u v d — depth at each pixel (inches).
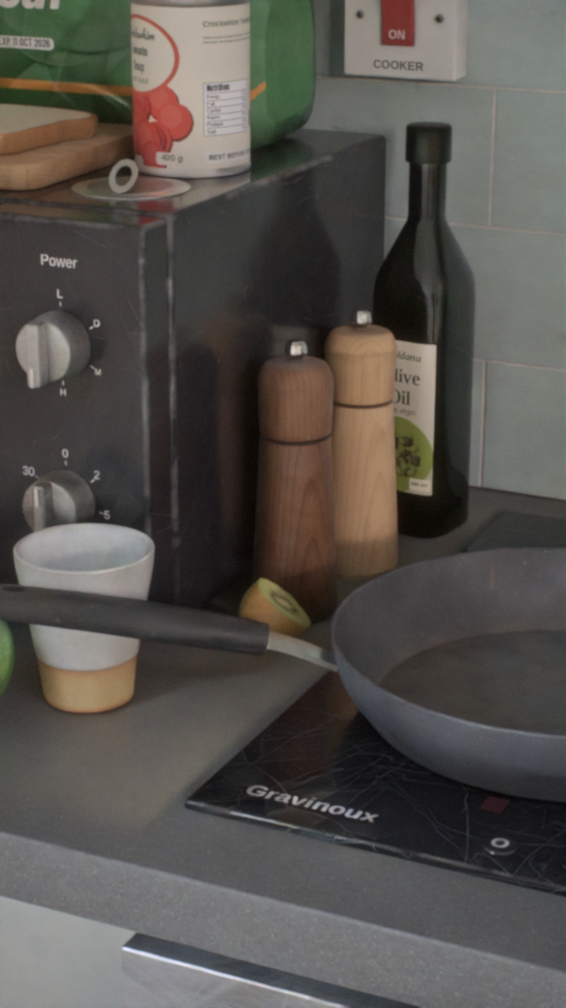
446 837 39.81
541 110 56.19
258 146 53.79
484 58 56.45
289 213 51.44
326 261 53.99
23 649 49.07
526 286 57.93
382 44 56.43
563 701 45.33
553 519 57.27
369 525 52.92
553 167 56.53
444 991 36.91
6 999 43.91
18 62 54.96
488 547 55.13
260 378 49.08
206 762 43.38
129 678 45.91
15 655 48.73
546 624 49.21
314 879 38.73
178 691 46.80
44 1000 43.43
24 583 44.73
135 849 39.80
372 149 55.72
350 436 52.25
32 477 48.05
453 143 57.60
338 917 37.47
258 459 51.89
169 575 48.36
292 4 53.92
